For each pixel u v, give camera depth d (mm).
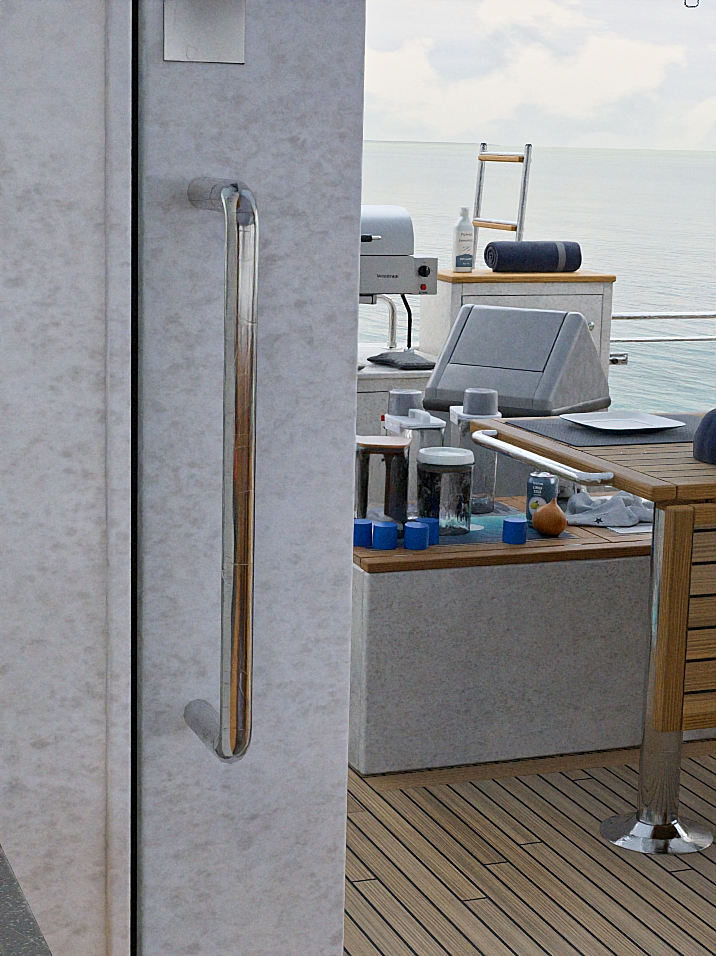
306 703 1079
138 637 1046
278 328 1030
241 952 1093
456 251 5561
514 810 3461
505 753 3729
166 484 1024
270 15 996
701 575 2808
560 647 3730
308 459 1051
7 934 724
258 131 1005
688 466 2965
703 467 2960
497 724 3710
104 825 928
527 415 4350
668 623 2803
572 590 3715
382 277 5177
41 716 905
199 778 1063
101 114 862
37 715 904
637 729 3832
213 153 999
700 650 2833
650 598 3269
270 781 1080
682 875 3171
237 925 1089
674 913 3013
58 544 892
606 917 2990
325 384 1046
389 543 3653
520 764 3719
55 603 897
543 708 3742
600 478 2886
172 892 1070
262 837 1084
